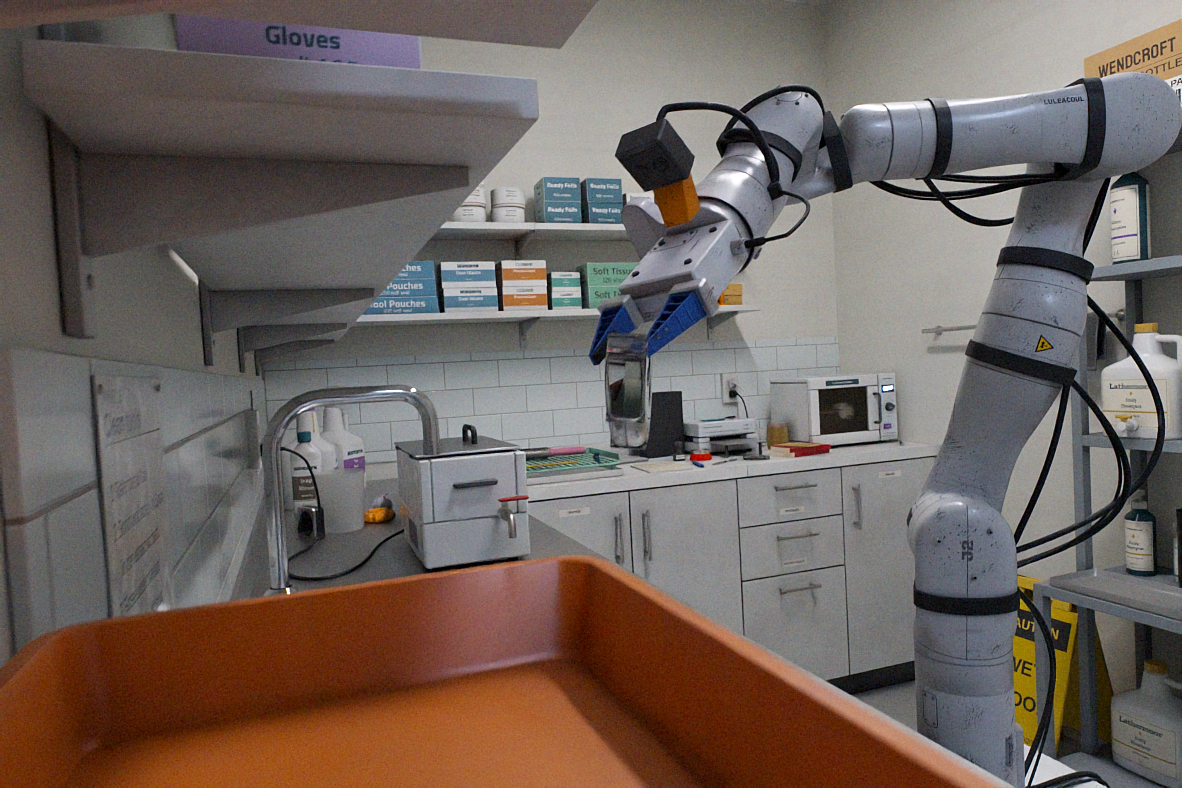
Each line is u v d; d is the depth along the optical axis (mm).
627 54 3095
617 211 2878
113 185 427
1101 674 2259
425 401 1104
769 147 652
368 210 604
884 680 2967
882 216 3153
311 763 260
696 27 3198
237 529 1267
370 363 2770
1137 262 1945
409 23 334
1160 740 1974
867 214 3234
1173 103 708
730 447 2997
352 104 378
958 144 718
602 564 338
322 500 2067
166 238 436
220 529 1022
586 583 344
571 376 3028
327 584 1376
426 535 1398
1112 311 2290
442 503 1407
